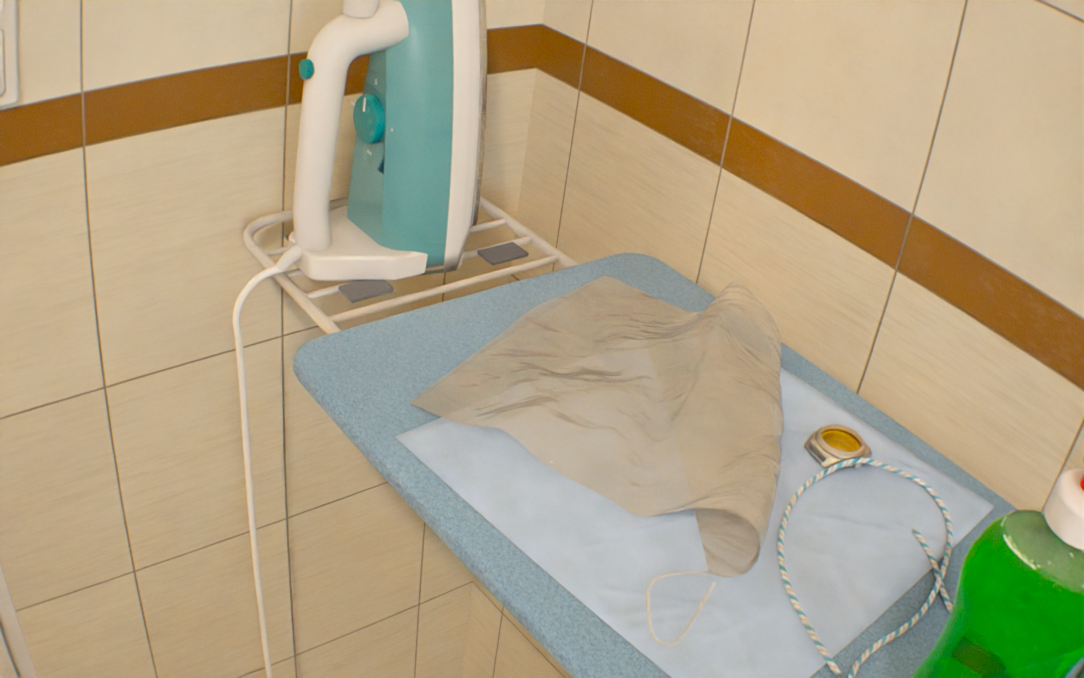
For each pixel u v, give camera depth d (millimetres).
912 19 741
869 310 850
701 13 910
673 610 591
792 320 921
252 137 939
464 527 630
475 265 1203
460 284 905
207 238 961
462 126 855
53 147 809
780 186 892
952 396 801
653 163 1011
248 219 981
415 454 680
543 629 571
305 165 825
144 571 1104
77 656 1094
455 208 885
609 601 592
